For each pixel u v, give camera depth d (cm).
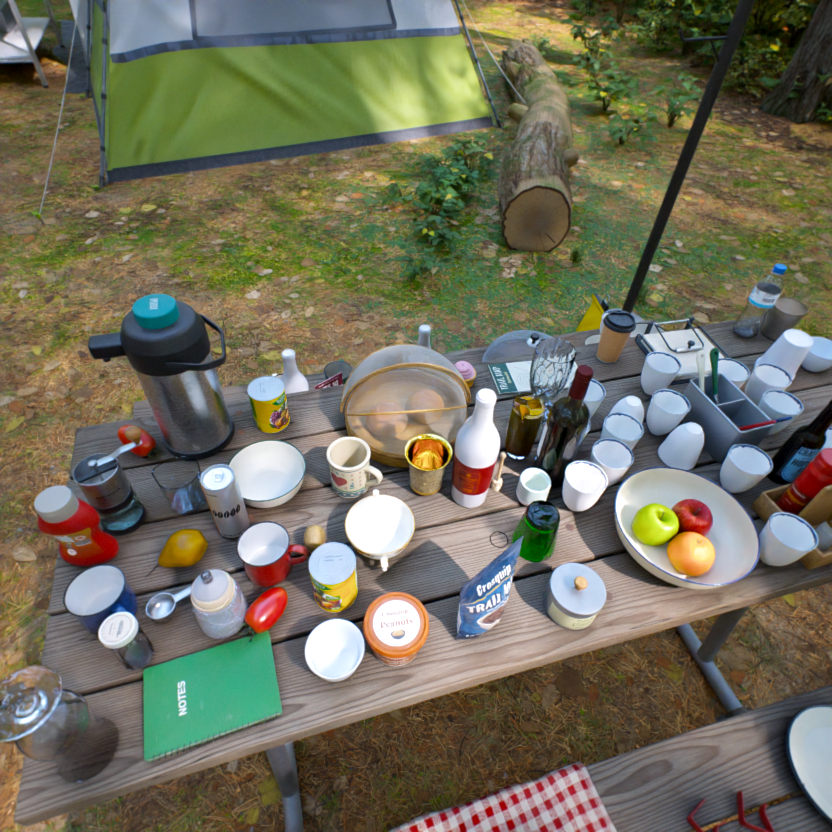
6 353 248.8
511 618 97.5
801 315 148.1
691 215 366.8
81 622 89.7
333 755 147.9
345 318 276.9
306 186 373.4
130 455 118.6
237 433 123.9
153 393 105.1
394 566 103.4
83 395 233.3
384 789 143.3
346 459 116.0
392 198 351.3
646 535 105.4
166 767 80.7
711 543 109.0
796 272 323.2
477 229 343.5
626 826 104.1
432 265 313.2
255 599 98.0
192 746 82.5
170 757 81.5
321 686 88.7
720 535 109.0
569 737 153.4
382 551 104.2
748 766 111.6
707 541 101.6
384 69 415.9
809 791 107.2
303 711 86.2
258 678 88.0
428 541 107.3
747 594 102.7
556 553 106.7
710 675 163.1
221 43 369.6
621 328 136.6
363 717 88.1
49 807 77.2
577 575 96.5
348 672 84.4
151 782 80.9
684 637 170.9
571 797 106.4
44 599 173.6
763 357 142.9
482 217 354.2
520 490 111.7
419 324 276.3
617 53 621.1
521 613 98.2
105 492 96.8
